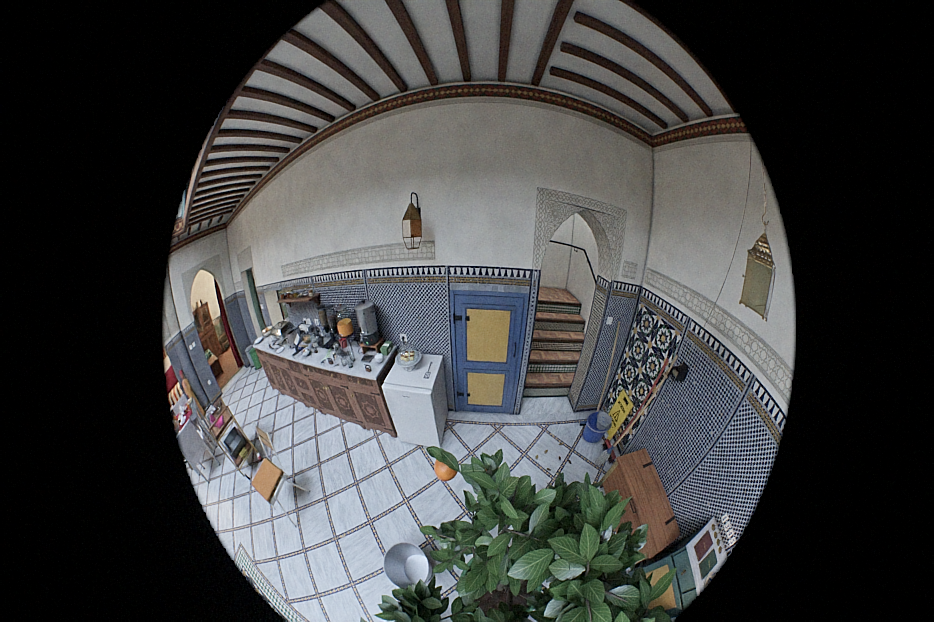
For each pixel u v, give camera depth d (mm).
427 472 1768
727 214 425
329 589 463
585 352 2276
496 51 691
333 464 1580
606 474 1448
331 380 1799
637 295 1738
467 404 2470
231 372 2048
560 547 157
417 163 1396
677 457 888
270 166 1156
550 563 186
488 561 261
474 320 1987
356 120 1146
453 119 1221
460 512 1433
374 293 1913
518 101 1113
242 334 2277
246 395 1805
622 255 1594
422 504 1462
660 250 1321
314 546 737
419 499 1501
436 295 1894
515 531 300
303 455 1512
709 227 648
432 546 1126
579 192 1416
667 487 881
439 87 1067
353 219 1595
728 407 475
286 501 941
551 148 1282
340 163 1334
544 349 3093
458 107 1168
